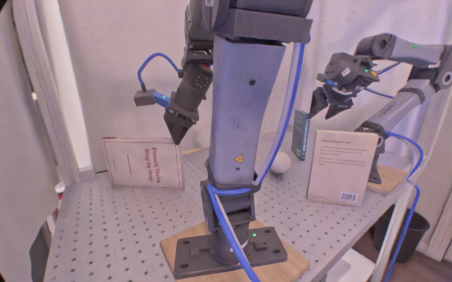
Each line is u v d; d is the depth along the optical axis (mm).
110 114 645
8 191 330
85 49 560
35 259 797
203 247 335
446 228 1160
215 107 216
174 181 547
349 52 911
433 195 1189
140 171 544
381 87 832
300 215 453
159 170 539
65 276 309
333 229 410
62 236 389
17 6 428
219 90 195
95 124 623
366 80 508
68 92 572
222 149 237
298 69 172
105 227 414
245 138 240
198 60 397
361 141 432
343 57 487
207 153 836
